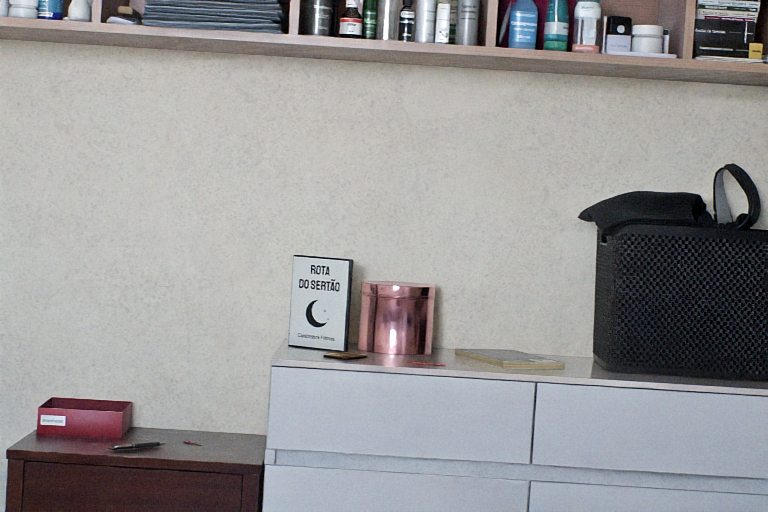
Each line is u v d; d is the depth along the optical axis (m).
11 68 3.502
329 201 3.513
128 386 3.529
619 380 3.097
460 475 3.145
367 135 3.508
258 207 3.514
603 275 3.341
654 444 3.100
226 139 3.508
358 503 3.105
